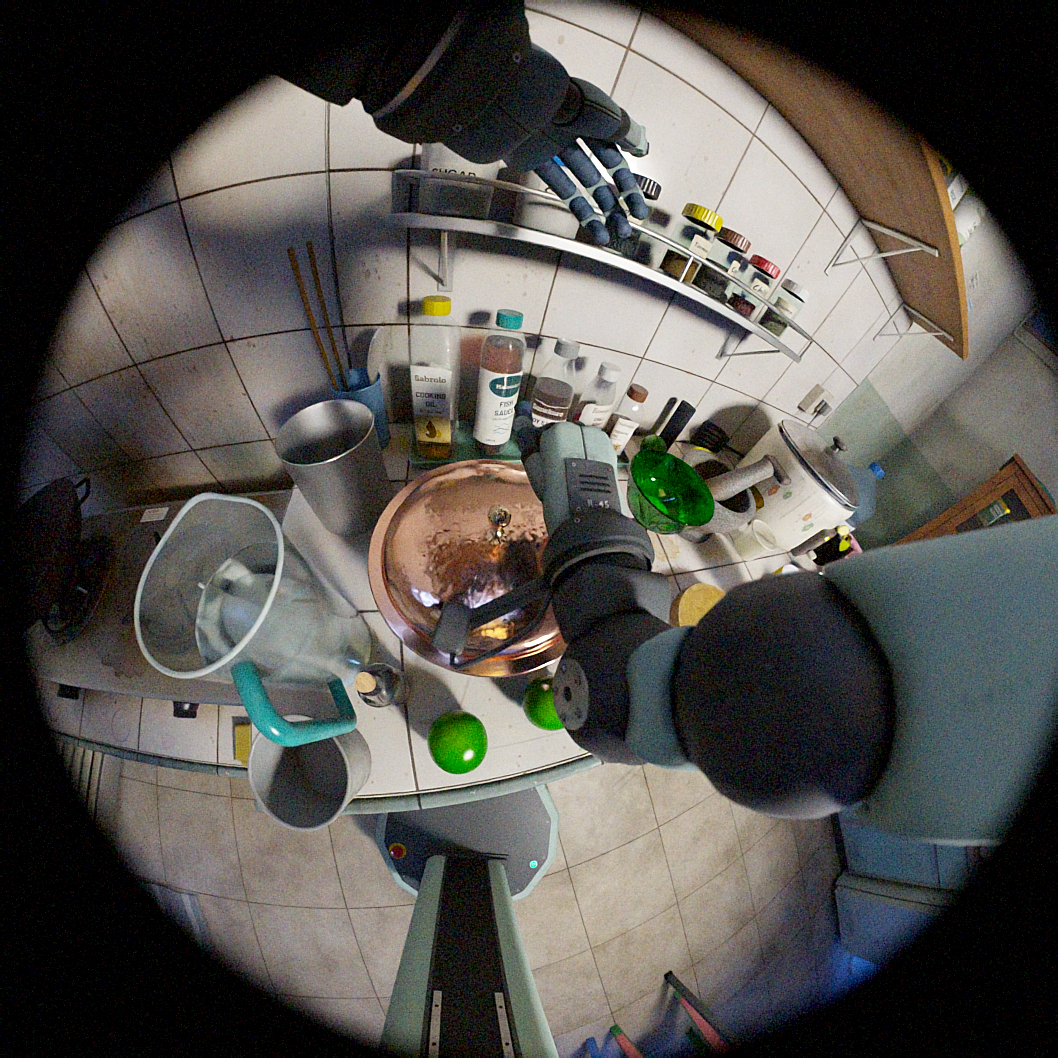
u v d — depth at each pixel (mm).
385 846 447
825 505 417
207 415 285
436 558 241
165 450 279
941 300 188
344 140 104
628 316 381
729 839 785
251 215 121
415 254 243
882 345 430
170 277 113
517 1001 111
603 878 653
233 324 209
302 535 303
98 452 181
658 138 155
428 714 250
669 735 71
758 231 252
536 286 320
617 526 139
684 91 100
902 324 364
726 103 103
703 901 610
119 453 216
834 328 402
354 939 327
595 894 611
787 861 717
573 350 334
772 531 520
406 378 392
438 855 461
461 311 327
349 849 520
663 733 73
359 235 200
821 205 193
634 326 398
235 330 217
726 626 60
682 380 512
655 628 108
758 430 692
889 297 309
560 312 361
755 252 283
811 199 189
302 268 202
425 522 256
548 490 172
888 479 1046
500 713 271
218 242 122
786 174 167
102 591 163
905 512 969
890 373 527
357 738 199
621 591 127
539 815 598
